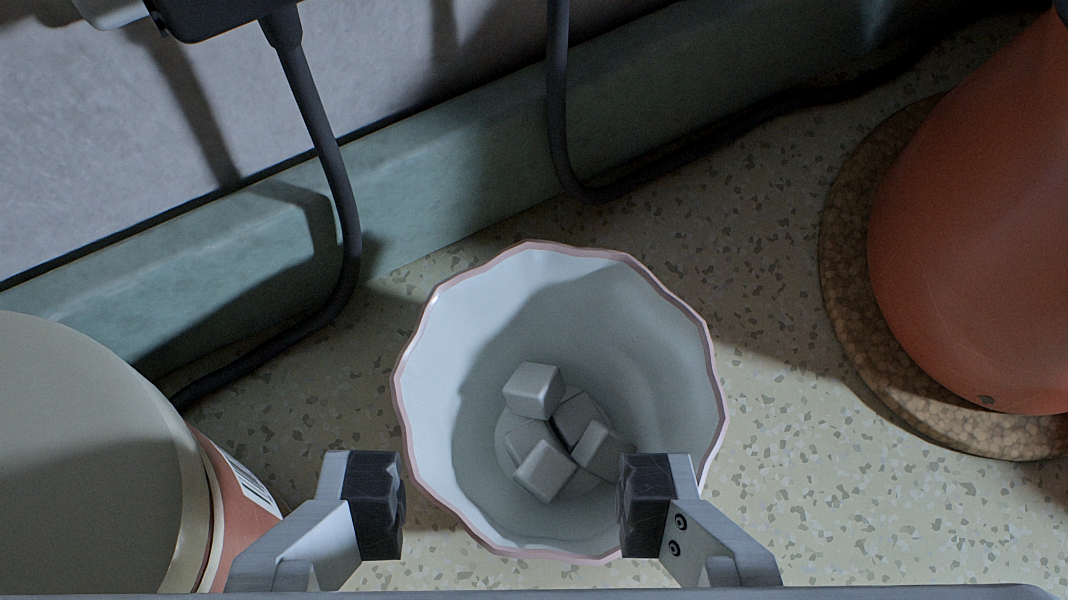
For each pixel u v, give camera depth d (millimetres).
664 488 154
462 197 274
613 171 309
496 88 247
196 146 220
